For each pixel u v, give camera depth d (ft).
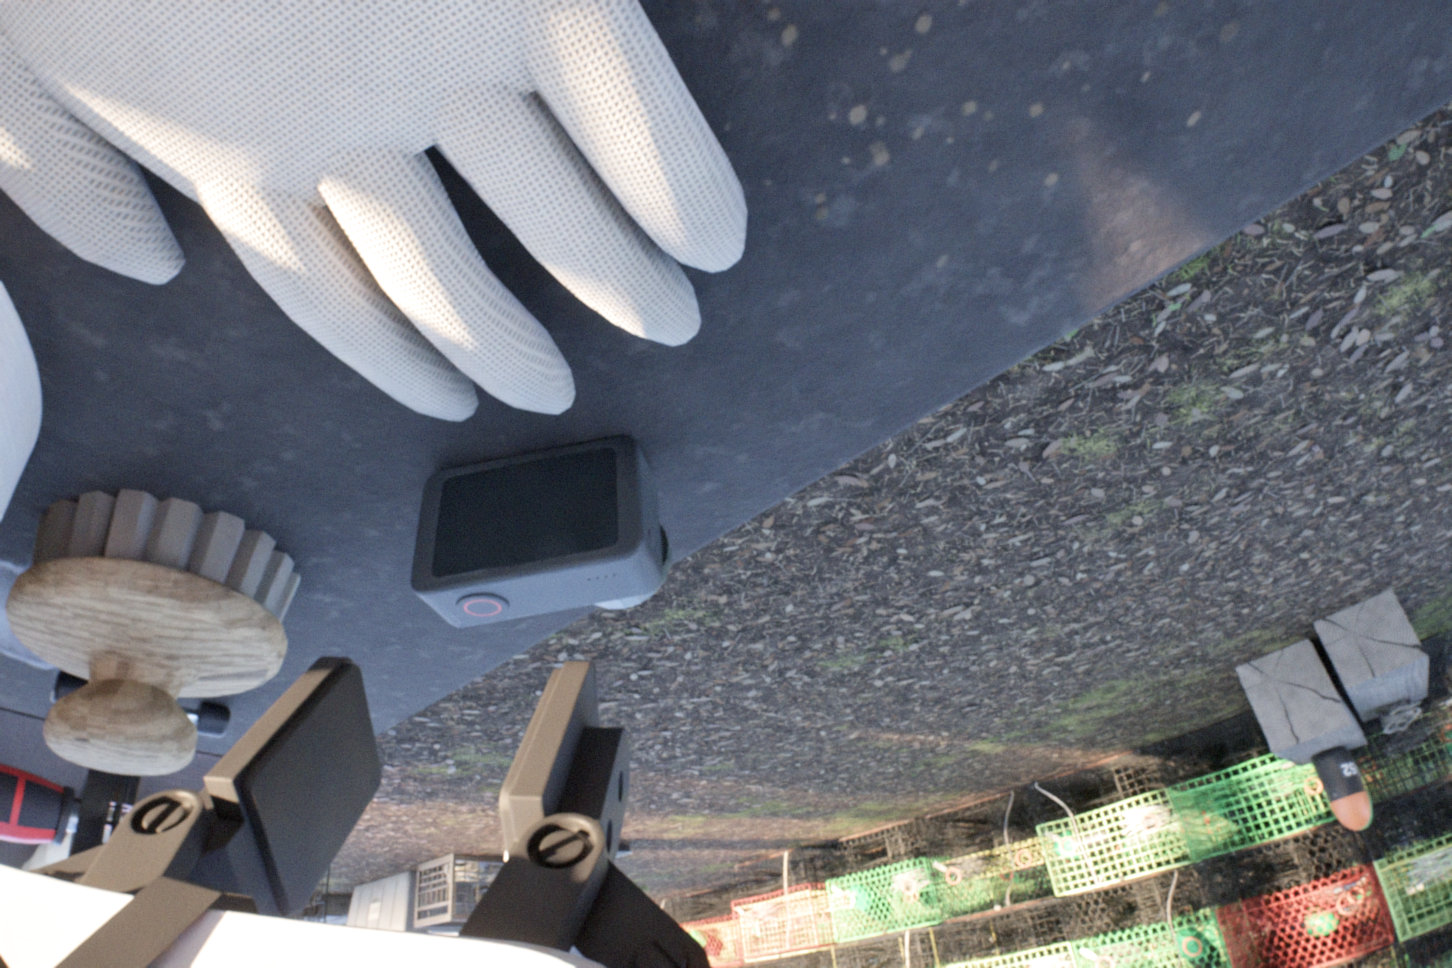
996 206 0.603
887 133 0.539
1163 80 0.523
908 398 0.789
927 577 4.989
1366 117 0.559
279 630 0.840
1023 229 0.625
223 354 0.623
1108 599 5.726
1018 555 4.893
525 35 0.401
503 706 5.972
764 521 4.161
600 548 0.701
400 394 0.598
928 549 4.667
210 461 0.731
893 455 3.796
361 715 0.474
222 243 0.537
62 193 0.411
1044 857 12.017
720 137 0.527
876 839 13.732
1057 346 3.275
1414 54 0.511
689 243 0.515
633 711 6.418
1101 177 0.590
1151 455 4.104
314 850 0.409
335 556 0.899
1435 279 3.179
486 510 0.746
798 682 6.327
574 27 0.395
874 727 7.715
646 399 0.740
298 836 0.394
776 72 0.493
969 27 0.481
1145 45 0.500
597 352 0.681
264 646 0.815
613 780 0.410
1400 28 0.492
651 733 6.972
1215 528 4.976
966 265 0.650
